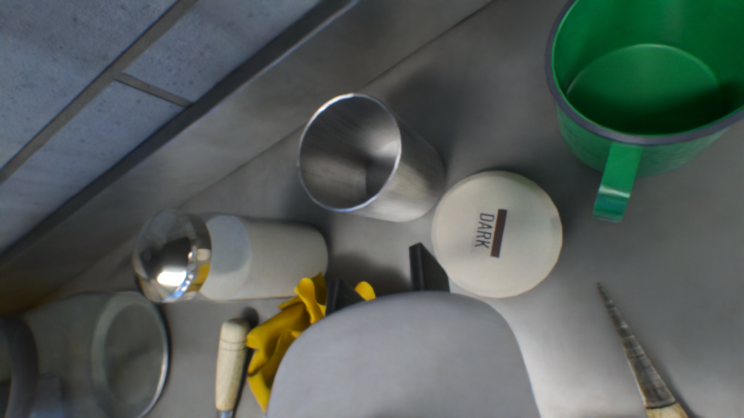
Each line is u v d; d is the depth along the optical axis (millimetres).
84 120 287
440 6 274
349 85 321
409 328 91
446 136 290
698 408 205
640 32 225
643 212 228
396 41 292
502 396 80
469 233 249
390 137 297
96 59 244
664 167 206
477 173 275
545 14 269
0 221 365
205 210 396
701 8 190
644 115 231
